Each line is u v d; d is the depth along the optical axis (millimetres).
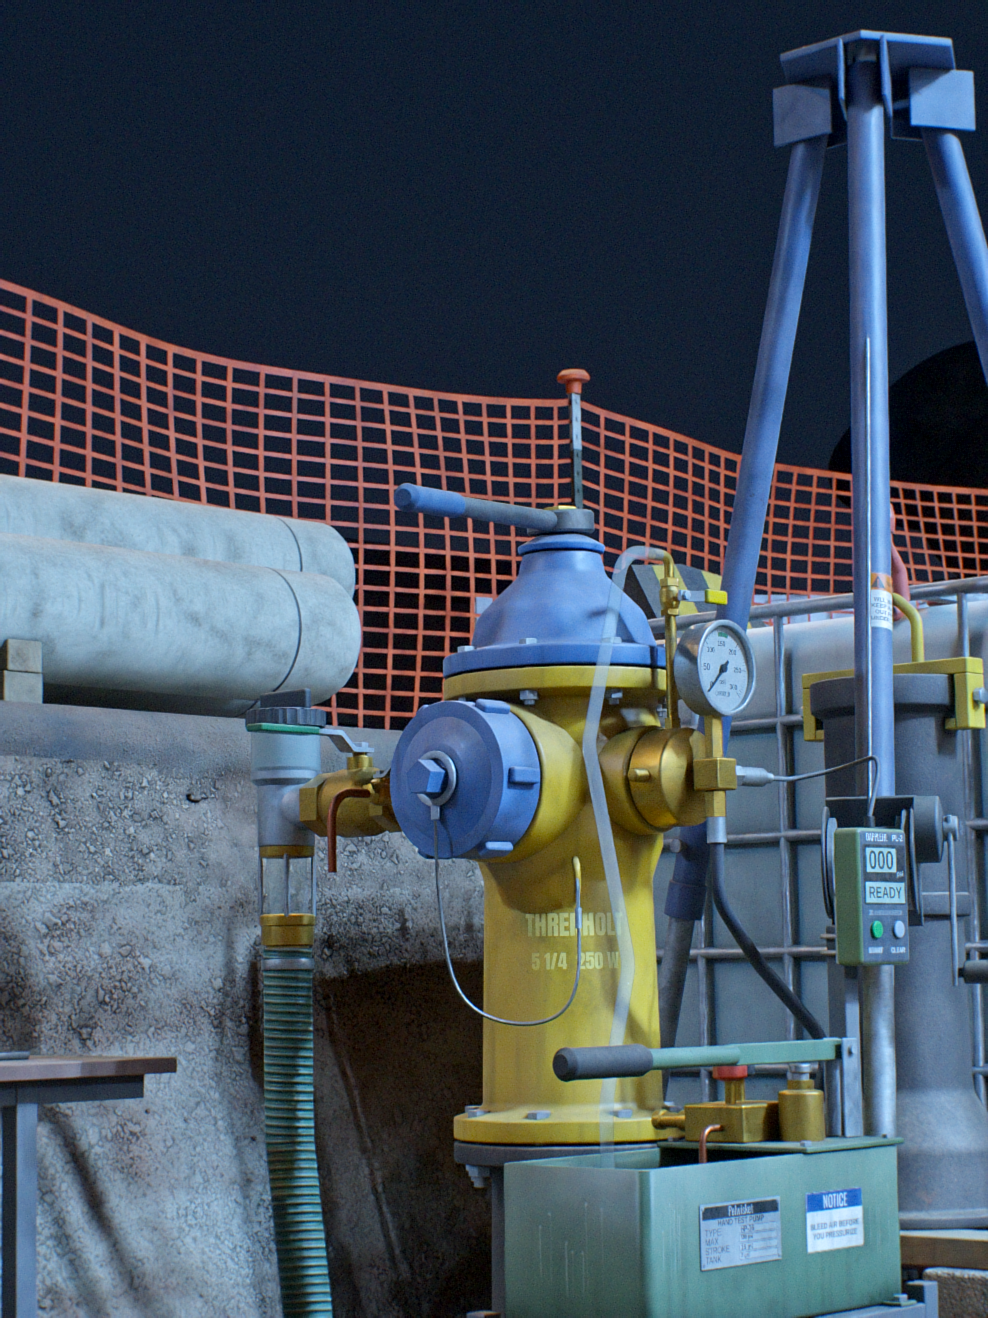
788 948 4192
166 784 4881
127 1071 3212
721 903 2993
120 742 4799
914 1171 3472
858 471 3462
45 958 4608
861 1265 2810
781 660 4247
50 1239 4365
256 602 5491
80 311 6774
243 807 5046
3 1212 3134
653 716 3128
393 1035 5148
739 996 4279
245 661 5480
